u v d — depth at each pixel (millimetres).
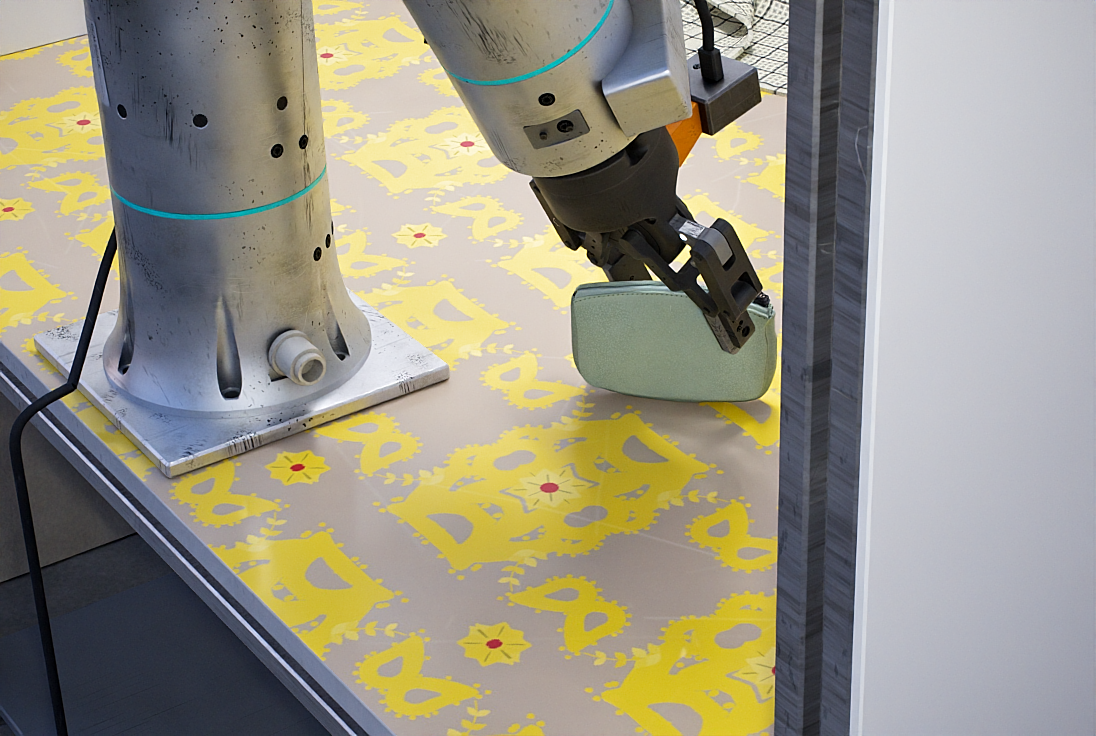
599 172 1233
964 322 739
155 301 1367
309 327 1385
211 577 1338
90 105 1788
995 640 816
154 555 2609
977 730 832
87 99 1798
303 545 1279
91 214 1630
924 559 776
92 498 2590
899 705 801
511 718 1147
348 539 1282
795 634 809
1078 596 833
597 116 1194
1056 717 856
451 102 1774
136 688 2019
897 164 693
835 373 742
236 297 1355
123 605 2122
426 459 1349
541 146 1202
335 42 1880
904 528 764
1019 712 842
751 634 1198
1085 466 804
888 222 701
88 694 2014
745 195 1624
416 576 1250
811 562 793
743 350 1358
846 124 699
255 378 1373
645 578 1242
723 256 1265
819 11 694
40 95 1807
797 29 705
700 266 1268
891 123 684
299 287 1372
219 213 1329
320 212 1374
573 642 1197
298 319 1378
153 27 1274
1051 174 733
